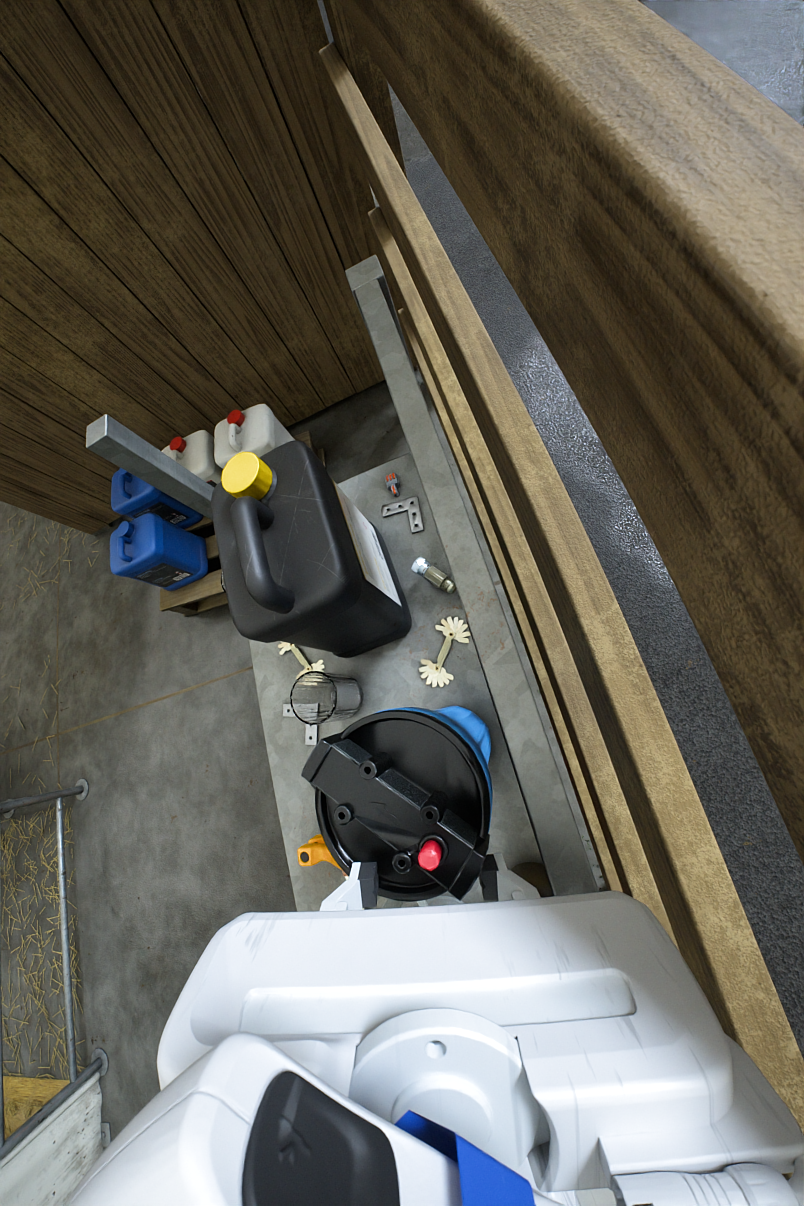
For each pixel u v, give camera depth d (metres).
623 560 1.161
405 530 0.563
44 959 1.487
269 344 1.258
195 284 1.024
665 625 1.089
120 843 1.491
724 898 0.244
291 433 1.675
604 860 0.745
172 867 1.396
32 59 0.603
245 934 0.152
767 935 0.868
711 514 0.106
